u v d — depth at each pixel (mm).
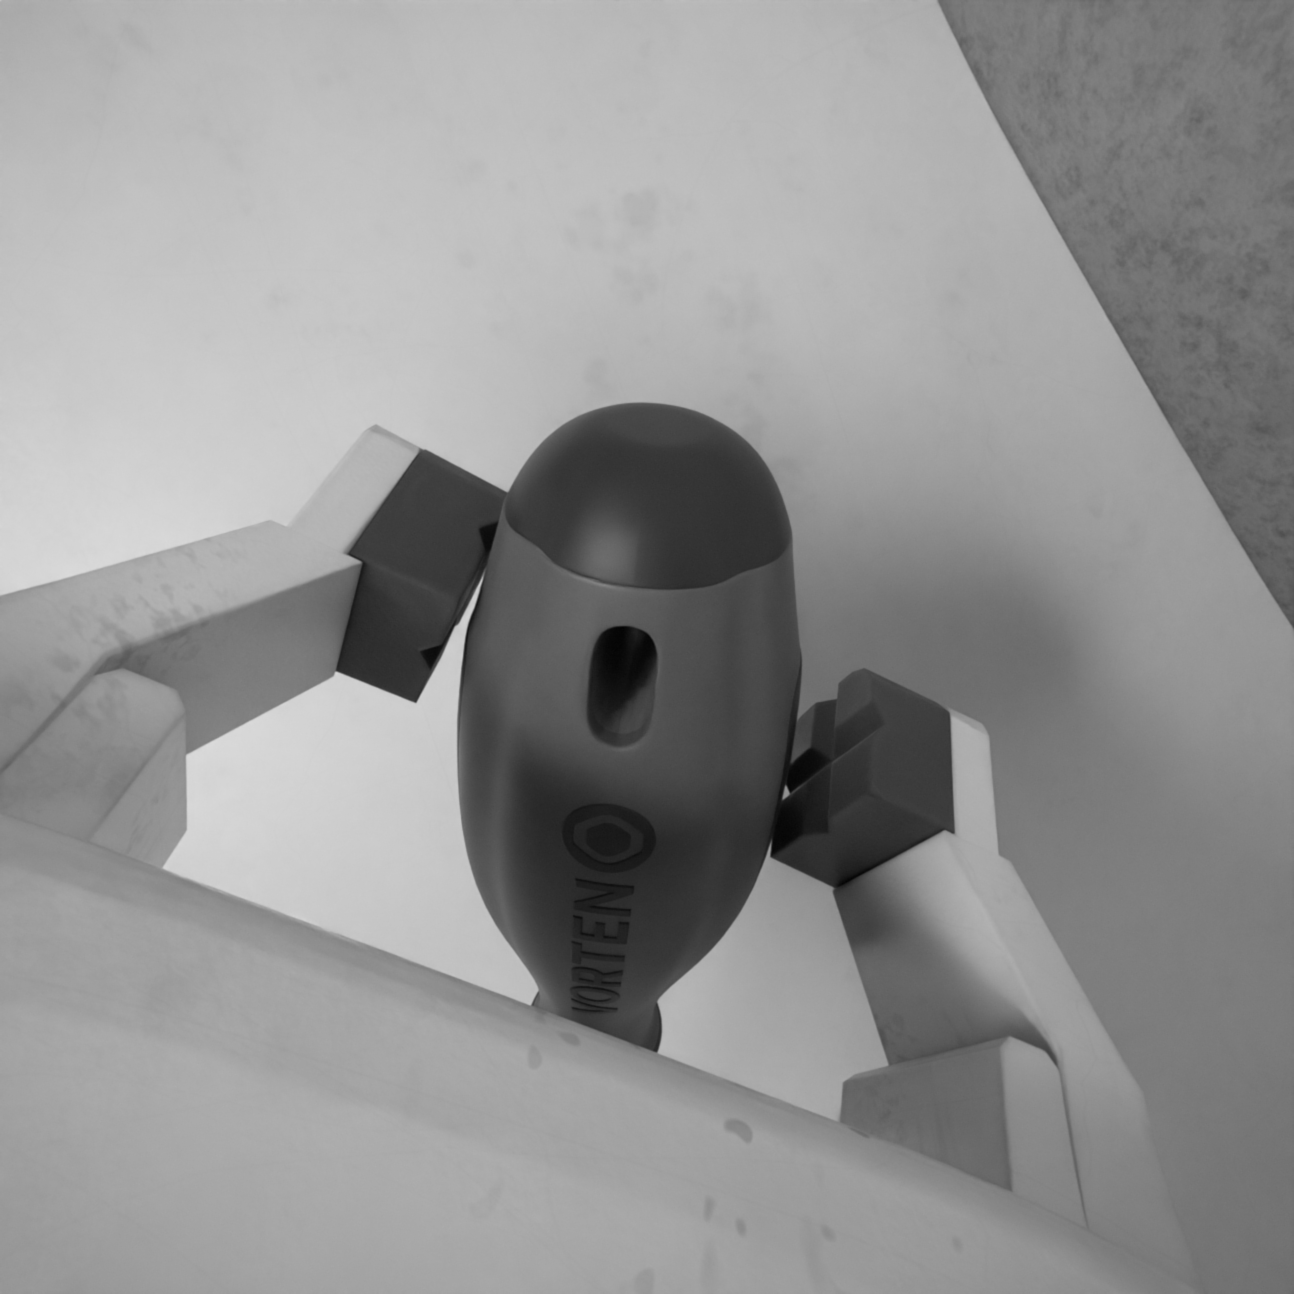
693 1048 237
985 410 238
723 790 70
